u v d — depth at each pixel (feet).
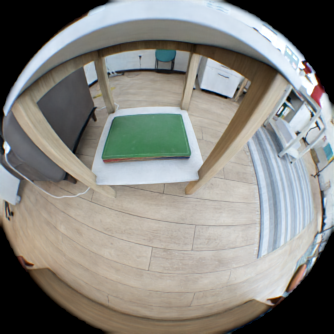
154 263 1.157
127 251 1.203
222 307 0.582
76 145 1.520
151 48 0.724
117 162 1.096
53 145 0.409
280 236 1.233
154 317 0.519
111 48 0.600
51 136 0.381
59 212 1.256
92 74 3.216
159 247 1.281
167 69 4.225
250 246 1.256
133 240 1.294
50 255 0.728
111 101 1.304
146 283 0.971
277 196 1.699
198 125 2.406
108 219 1.387
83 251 1.055
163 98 2.878
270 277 0.721
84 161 1.777
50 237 0.950
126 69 4.237
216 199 1.656
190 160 1.181
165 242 1.322
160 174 1.082
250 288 0.732
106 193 1.246
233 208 1.594
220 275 1.042
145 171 1.084
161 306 0.718
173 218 1.491
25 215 0.841
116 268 1.038
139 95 2.922
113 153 1.060
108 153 1.056
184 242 1.334
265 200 1.651
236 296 0.699
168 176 1.079
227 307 0.547
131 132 1.203
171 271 1.107
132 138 1.163
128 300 0.725
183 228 1.431
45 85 0.199
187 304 0.747
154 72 4.308
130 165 1.101
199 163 1.173
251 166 2.022
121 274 0.998
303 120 2.362
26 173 0.746
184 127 1.299
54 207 1.268
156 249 1.264
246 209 1.586
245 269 1.033
